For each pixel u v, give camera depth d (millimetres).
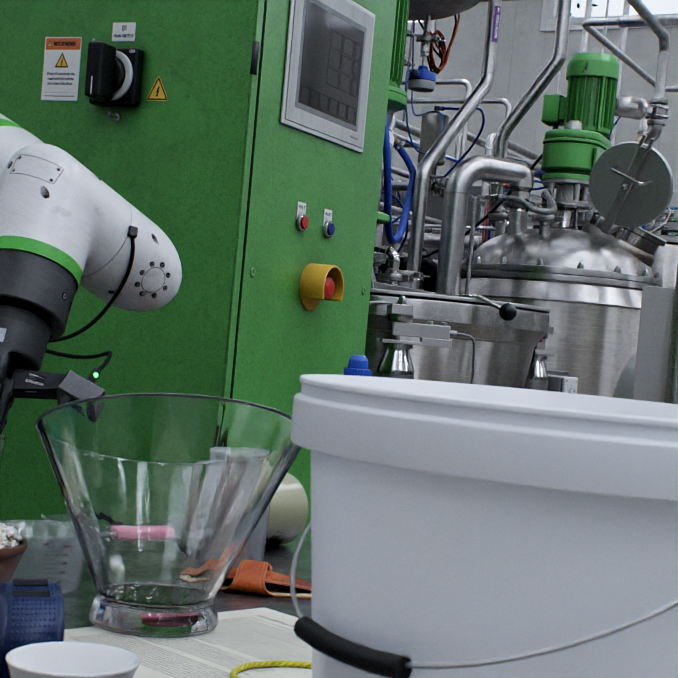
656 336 2893
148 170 2224
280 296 2280
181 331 2186
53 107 2312
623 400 998
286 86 2230
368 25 2475
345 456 757
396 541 747
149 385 2209
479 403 707
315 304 2387
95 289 1493
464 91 10152
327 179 2397
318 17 2303
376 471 756
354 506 773
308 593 1499
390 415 733
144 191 2226
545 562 710
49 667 928
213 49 2177
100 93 2186
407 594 744
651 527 708
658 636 716
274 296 2262
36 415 2307
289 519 1778
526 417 700
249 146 2152
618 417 693
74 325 2279
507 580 716
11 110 2351
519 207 3979
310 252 2363
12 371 1363
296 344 2345
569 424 696
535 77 9913
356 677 775
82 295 2274
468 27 10157
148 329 2214
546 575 710
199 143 2183
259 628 1316
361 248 2543
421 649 740
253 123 2158
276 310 2272
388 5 2558
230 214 2153
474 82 10120
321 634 784
